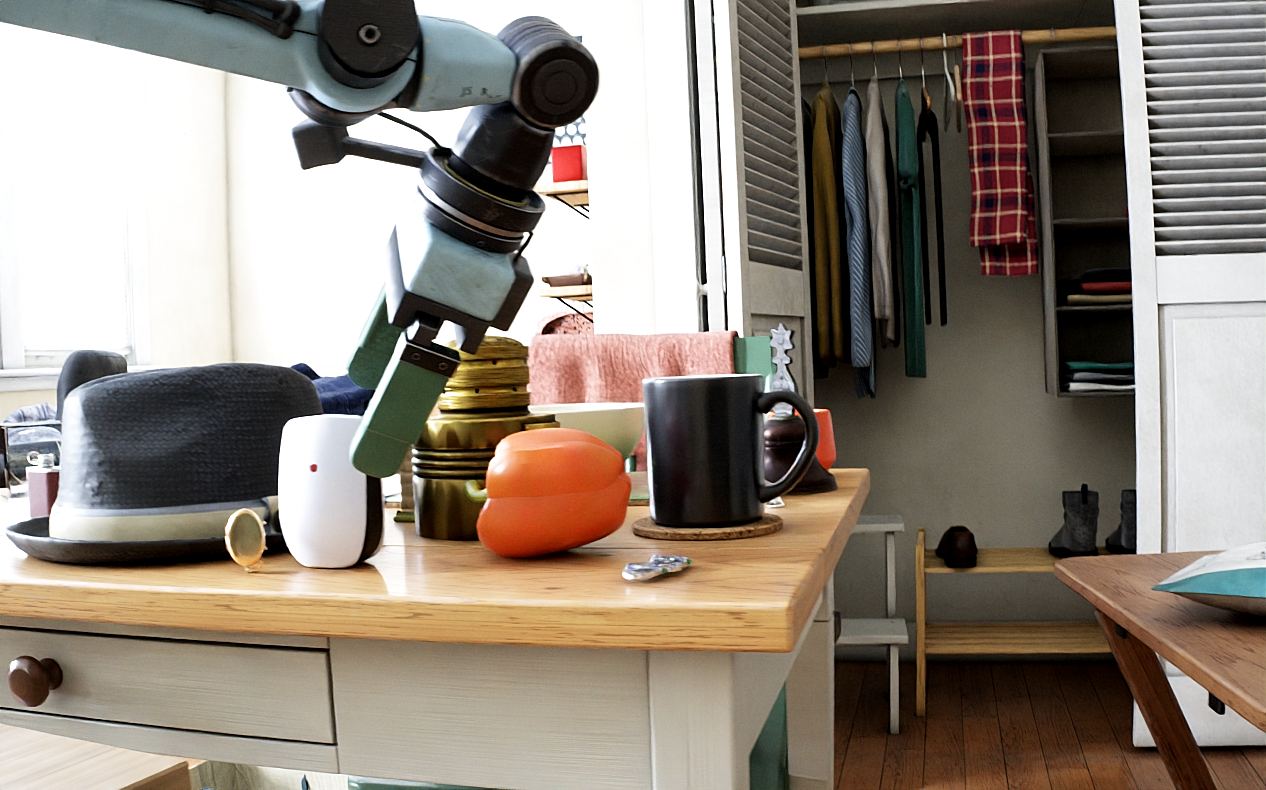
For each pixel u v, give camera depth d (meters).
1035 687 2.776
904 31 2.887
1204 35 2.155
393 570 0.654
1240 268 2.159
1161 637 0.716
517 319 5.348
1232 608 0.726
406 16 0.502
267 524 0.747
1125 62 2.197
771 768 1.092
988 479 3.037
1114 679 2.787
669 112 2.405
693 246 2.406
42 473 0.908
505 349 0.775
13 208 4.254
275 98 5.634
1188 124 2.186
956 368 3.045
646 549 0.697
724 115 2.026
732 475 0.732
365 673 0.631
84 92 4.707
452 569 0.652
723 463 0.730
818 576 0.637
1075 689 2.732
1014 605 3.033
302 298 5.642
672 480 0.737
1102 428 2.951
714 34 2.889
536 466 0.662
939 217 2.686
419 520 0.782
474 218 0.577
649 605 0.544
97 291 4.803
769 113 2.230
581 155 2.537
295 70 0.506
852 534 3.140
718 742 0.574
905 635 2.500
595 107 2.466
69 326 4.628
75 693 0.689
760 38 2.192
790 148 2.331
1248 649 0.666
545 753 0.605
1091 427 2.958
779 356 0.970
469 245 0.582
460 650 0.615
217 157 5.644
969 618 3.066
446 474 0.759
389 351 0.686
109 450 0.715
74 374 2.514
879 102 2.591
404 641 0.624
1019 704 2.650
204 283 5.536
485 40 0.542
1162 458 2.228
